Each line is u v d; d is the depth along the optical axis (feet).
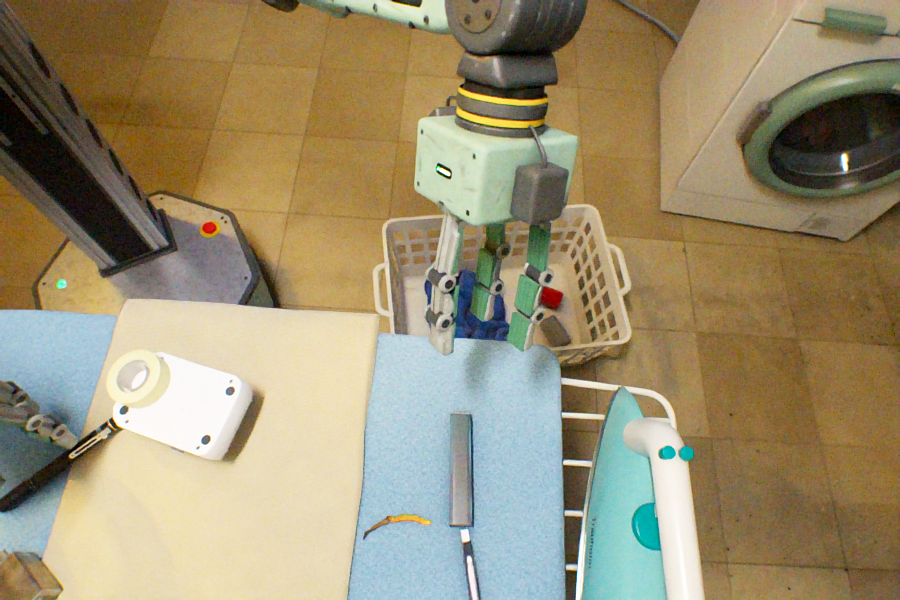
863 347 5.405
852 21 3.617
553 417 2.043
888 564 4.593
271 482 1.896
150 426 1.802
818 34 3.839
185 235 4.578
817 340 5.412
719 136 4.821
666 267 5.668
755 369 5.257
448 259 1.417
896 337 5.467
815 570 4.549
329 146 6.094
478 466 1.959
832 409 5.129
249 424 1.972
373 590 1.783
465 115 1.272
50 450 1.910
